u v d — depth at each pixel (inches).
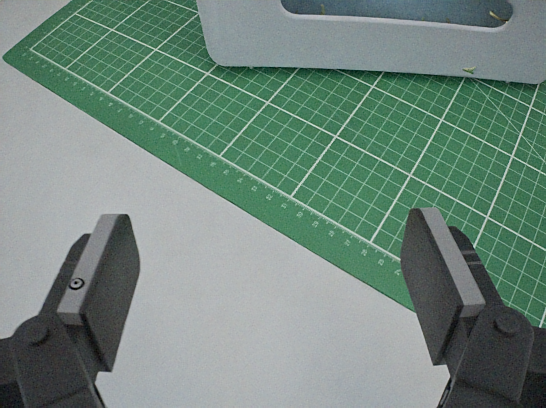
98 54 12.17
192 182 9.93
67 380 2.75
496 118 10.46
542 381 2.96
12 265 9.00
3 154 10.60
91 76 11.70
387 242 8.90
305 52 10.51
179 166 10.03
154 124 10.69
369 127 10.41
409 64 10.55
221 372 7.82
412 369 7.69
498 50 9.77
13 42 12.99
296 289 8.59
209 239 9.20
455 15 10.75
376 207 9.31
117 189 9.91
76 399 2.44
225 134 10.44
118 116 10.89
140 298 8.59
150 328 8.27
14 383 2.93
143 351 8.04
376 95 10.92
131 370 7.86
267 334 8.16
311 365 7.83
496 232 8.89
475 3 10.33
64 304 3.39
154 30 12.57
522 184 9.46
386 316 8.24
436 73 10.72
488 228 8.95
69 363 2.87
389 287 8.41
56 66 12.03
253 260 8.93
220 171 9.91
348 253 8.81
